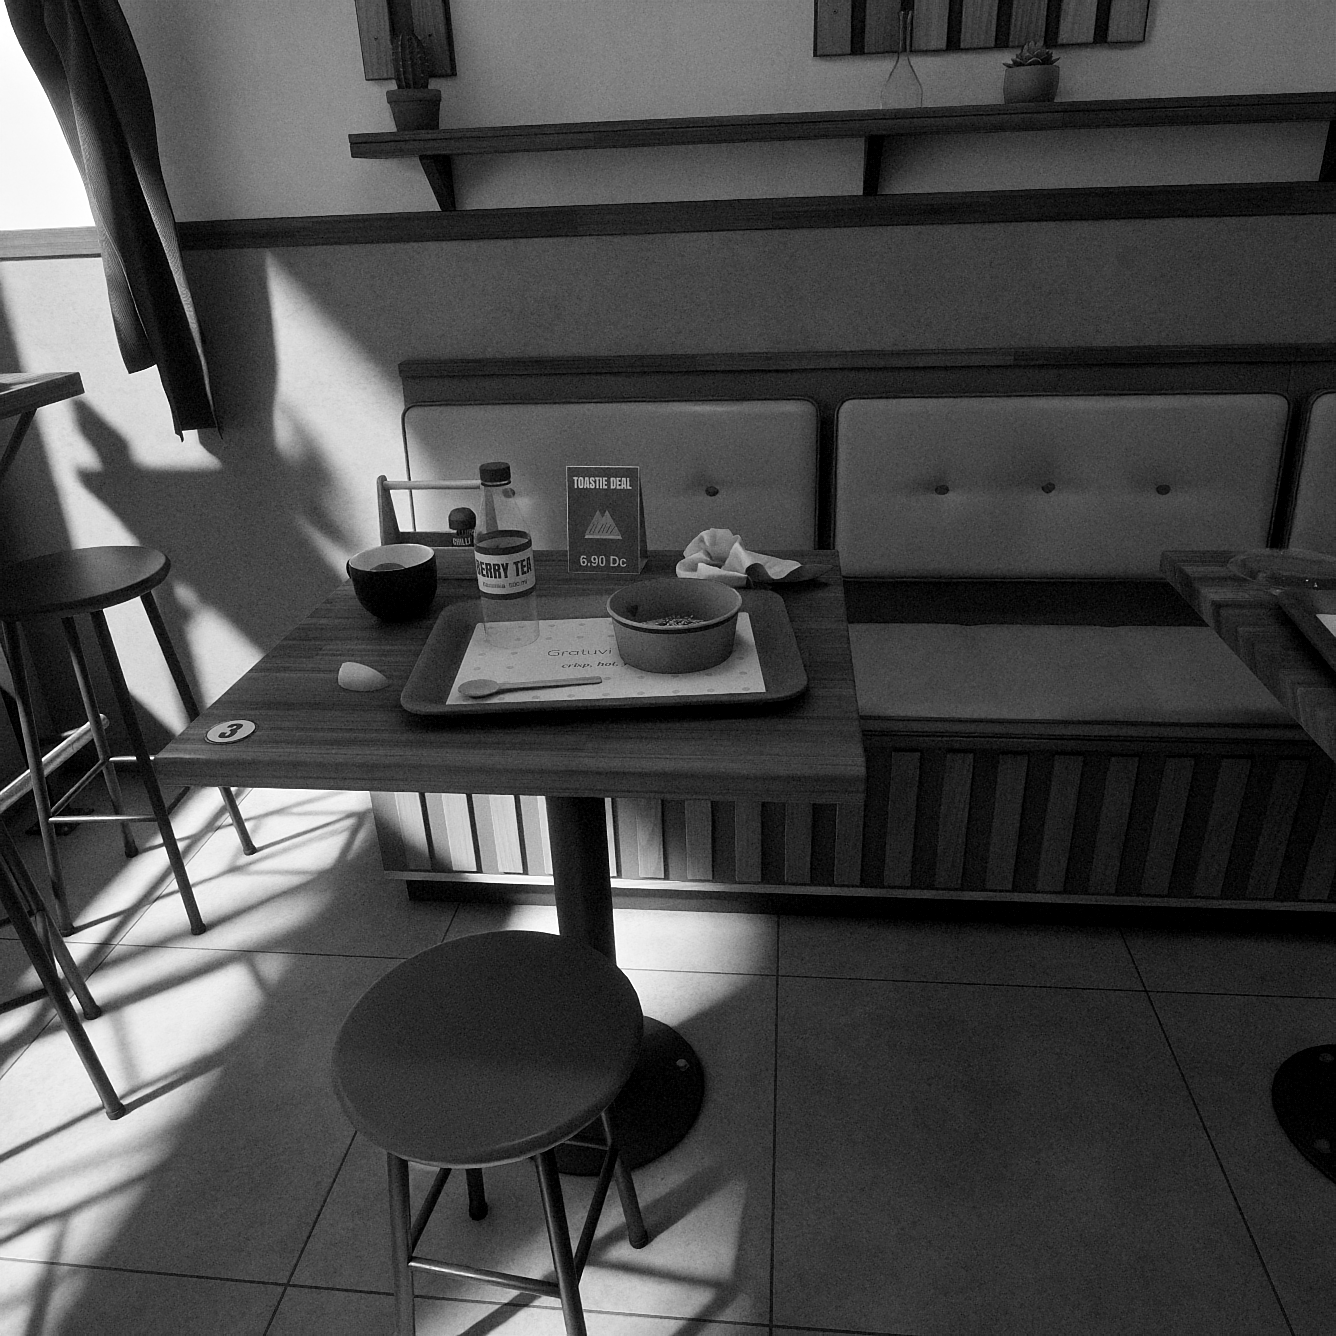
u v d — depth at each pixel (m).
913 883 1.795
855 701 1.055
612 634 1.222
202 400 2.052
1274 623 1.191
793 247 1.824
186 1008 1.737
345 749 1.002
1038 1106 1.494
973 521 1.865
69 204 1.922
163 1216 1.381
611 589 1.367
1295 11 1.600
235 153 1.854
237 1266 1.313
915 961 1.779
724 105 1.741
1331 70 1.628
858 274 1.832
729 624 1.122
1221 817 1.668
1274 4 1.599
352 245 1.901
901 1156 1.427
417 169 1.834
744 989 1.733
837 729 1.002
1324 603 1.210
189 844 2.180
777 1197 1.377
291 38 1.765
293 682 1.143
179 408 2.049
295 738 1.025
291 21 1.754
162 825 1.830
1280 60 1.630
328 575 2.193
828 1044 1.617
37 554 2.245
